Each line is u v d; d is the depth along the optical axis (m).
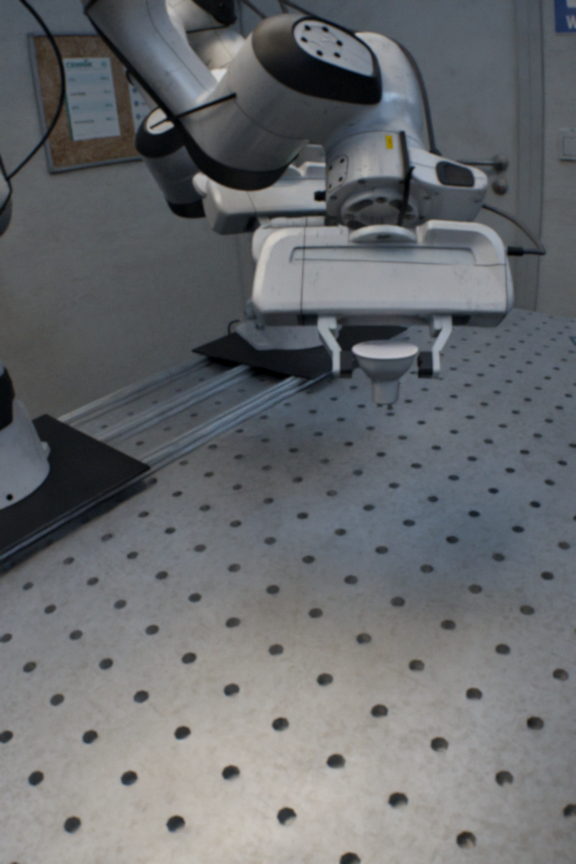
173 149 0.606
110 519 0.603
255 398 0.811
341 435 0.728
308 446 0.710
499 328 1.072
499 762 0.319
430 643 0.417
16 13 1.323
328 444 0.710
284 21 0.337
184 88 0.426
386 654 0.412
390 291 0.396
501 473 0.616
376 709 0.376
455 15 1.386
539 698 0.358
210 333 2.448
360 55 0.362
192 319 2.341
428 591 0.468
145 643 0.440
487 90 1.461
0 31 1.311
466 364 0.912
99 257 1.894
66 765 0.339
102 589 0.502
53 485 0.627
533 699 0.358
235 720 0.370
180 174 0.647
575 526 0.520
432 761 0.328
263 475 0.658
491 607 0.442
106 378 2.074
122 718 0.375
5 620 0.469
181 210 0.723
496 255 0.389
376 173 0.381
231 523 0.583
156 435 0.776
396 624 0.439
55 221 1.711
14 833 0.290
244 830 0.296
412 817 0.295
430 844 0.278
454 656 0.403
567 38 1.233
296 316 0.410
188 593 0.491
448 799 0.302
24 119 1.495
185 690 0.396
